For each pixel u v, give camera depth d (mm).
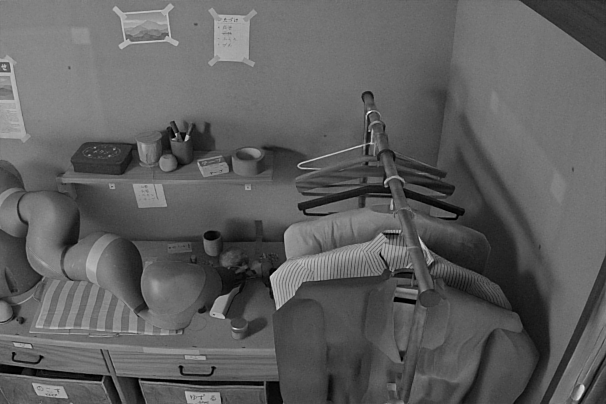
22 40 1590
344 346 1092
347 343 1082
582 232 895
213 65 1669
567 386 907
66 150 1771
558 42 993
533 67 1108
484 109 1408
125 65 1651
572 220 934
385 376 1111
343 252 1108
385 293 974
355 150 1831
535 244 1085
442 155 1808
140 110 1721
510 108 1234
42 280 1677
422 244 1060
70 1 1549
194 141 1782
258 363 1540
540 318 1039
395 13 1629
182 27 1610
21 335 1454
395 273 986
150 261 1801
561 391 913
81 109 1707
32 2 1540
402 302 1009
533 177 1107
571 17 898
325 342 1090
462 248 1194
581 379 902
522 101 1166
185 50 1642
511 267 1207
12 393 1617
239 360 1531
